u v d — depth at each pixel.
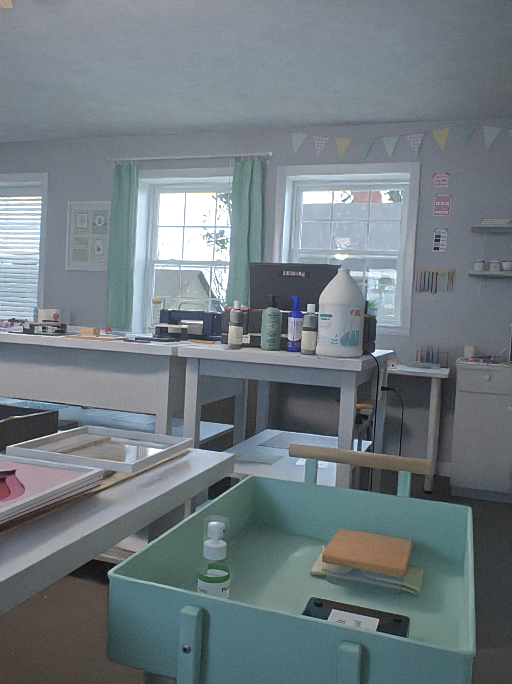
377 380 2.124
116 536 0.676
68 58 3.520
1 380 2.398
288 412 4.629
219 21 2.974
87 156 5.160
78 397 2.283
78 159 5.190
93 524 0.650
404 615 0.700
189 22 3.001
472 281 4.182
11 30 3.200
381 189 4.590
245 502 0.941
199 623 0.536
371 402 4.062
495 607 2.286
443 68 3.370
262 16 2.900
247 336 2.343
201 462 0.947
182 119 4.518
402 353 4.345
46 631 1.942
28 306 5.626
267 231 4.654
